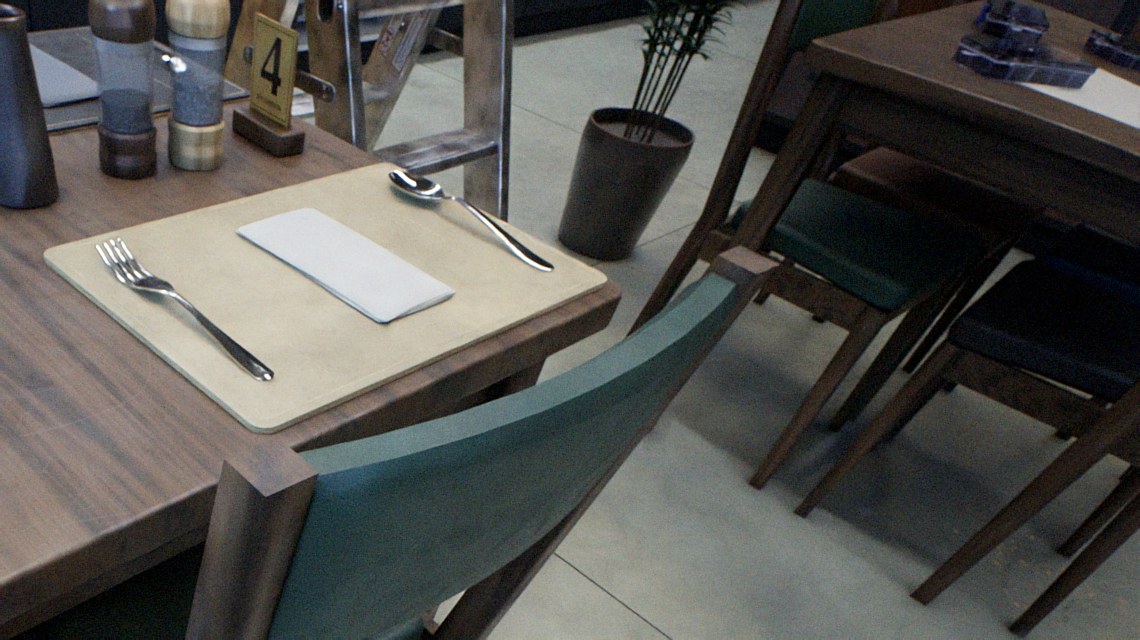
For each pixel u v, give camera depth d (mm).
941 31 1410
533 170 2829
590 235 2365
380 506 335
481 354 573
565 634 1423
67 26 2501
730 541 1629
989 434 1982
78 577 431
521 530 462
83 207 664
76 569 426
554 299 626
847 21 1520
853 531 1687
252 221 665
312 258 619
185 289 583
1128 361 1297
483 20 1389
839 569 1604
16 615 418
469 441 337
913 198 1705
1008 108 1140
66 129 759
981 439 1964
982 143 1212
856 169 1774
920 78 1196
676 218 2672
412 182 732
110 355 529
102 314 561
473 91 1462
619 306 2235
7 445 462
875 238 1528
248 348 540
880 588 1579
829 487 1633
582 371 378
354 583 387
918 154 1273
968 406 2059
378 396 527
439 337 573
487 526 414
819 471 1815
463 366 562
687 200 2783
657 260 2450
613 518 1640
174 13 644
